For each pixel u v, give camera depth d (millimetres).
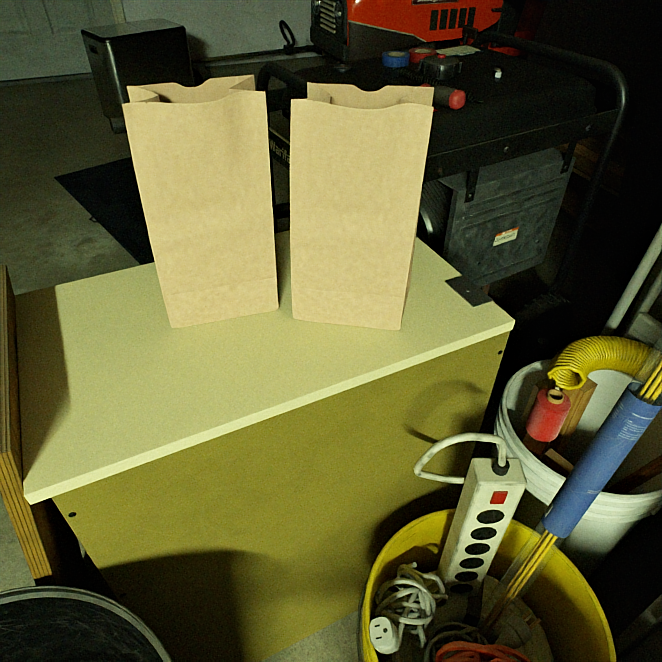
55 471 456
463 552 670
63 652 601
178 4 3578
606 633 627
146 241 1997
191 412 507
